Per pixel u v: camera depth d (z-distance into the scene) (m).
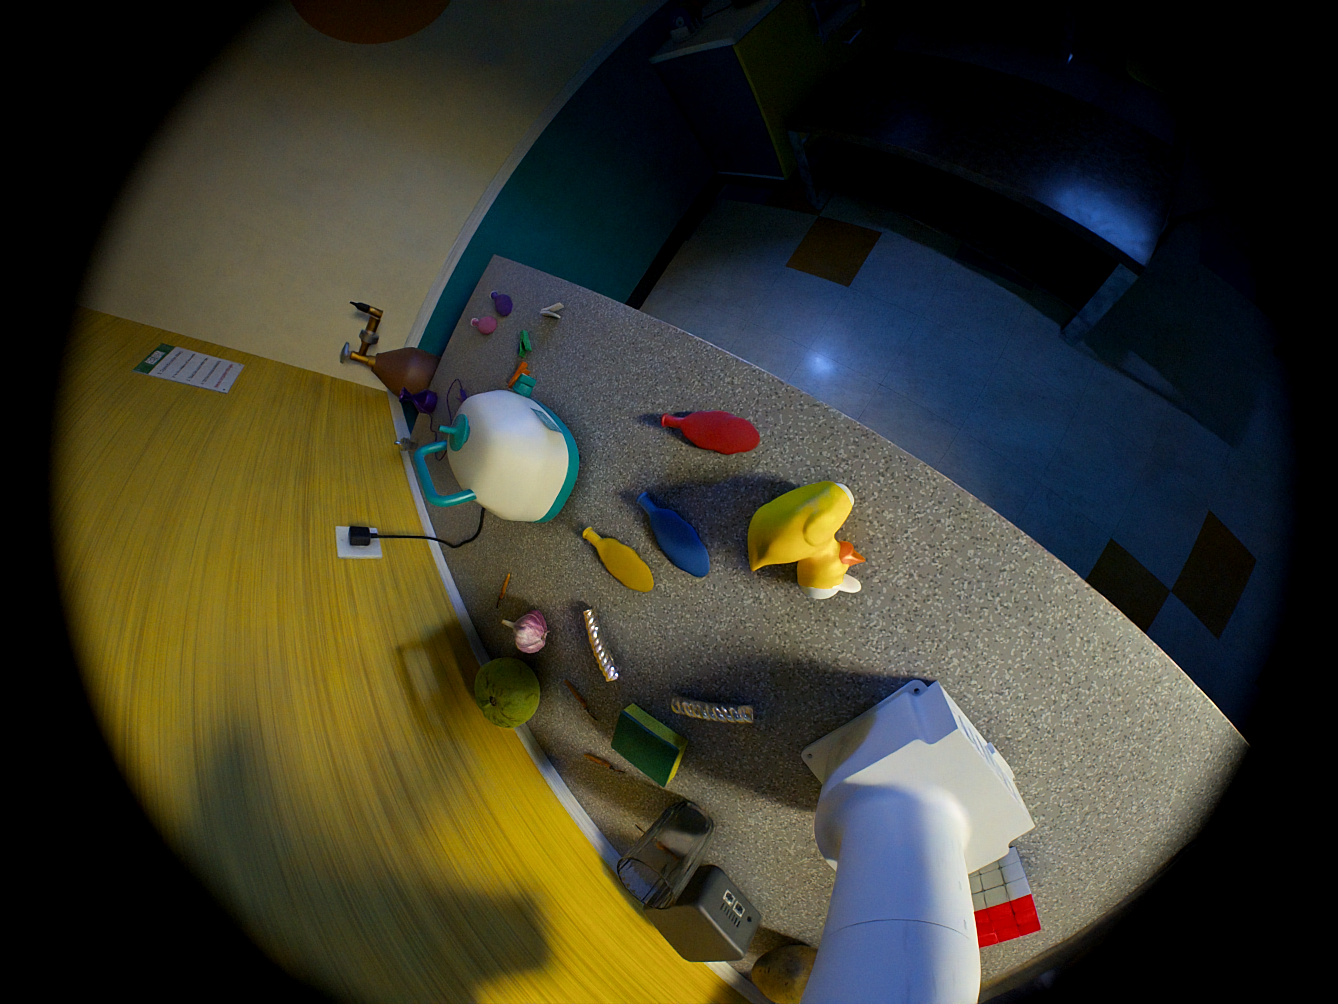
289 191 0.489
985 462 0.851
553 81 0.771
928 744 0.153
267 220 0.486
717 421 0.336
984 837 0.116
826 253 1.199
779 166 1.170
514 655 0.470
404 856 0.198
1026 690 0.171
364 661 0.360
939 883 0.082
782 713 0.269
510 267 0.667
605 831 0.342
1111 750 0.117
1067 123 0.395
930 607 0.224
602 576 0.396
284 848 0.121
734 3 0.657
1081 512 0.671
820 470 0.286
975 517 0.216
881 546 0.251
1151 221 0.308
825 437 0.287
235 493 0.366
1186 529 0.451
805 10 0.672
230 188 0.358
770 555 0.234
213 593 0.244
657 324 0.407
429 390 0.750
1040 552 0.185
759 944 0.212
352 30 0.316
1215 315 0.366
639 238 1.427
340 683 0.310
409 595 0.507
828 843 0.165
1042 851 0.119
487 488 0.359
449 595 0.565
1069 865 0.099
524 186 0.970
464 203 0.877
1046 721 0.156
